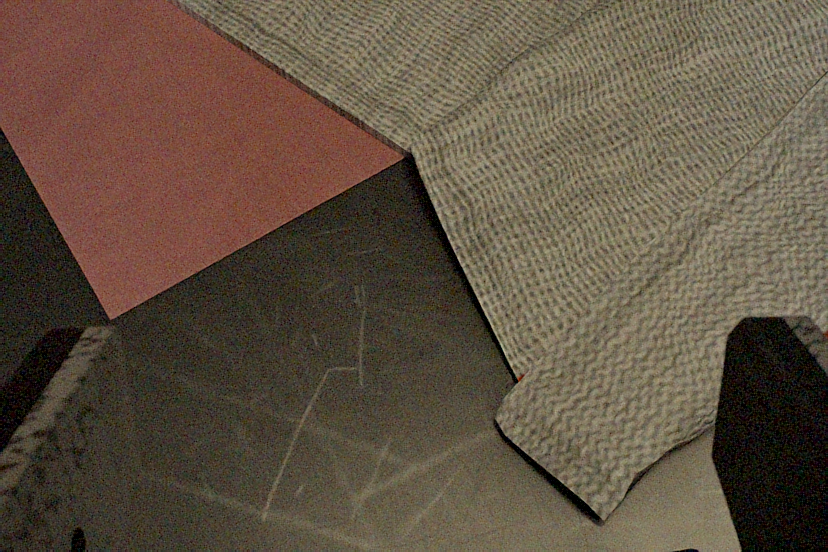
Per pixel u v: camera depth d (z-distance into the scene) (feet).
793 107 0.945
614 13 0.957
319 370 0.880
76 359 0.370
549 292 0.877
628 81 0.940
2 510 0.287
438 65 0.994
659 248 0.870
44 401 0.342
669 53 0.950
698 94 0.942
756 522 0.367
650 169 0.913
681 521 0.826
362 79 0.987
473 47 1.003
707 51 0.956
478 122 0.912
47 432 0.323
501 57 0.997
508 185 0.905
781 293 0.868
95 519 0.368
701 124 0.933
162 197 0.948
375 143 0.973
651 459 0.804
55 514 0.328
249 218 0.939
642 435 0.808
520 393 0.843
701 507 0.831
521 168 0.907
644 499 0.833
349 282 0.915
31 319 0.900
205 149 0.970
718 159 0.922
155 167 0.962
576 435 0.821
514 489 0.837
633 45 0.949
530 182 0.905
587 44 0.946
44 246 0.930
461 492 0.836
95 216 0.940
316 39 1.007
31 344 0.890
